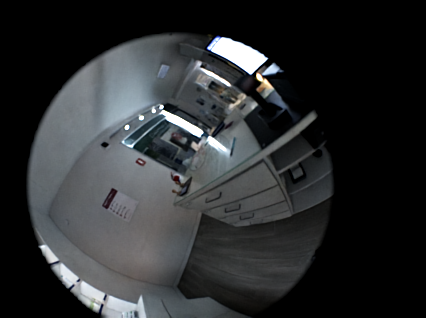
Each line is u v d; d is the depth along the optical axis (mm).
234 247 904
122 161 1774
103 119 1476
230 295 440
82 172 1286
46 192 516
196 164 765
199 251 1419
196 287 877
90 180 1338
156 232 1554
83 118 892
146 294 690
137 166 1881
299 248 205
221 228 1308
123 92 1369
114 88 1027
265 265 422
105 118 1517
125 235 1311
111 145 1777
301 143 137
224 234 1185
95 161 1495
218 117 4731
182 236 1706
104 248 1041
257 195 395
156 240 1494
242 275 550
